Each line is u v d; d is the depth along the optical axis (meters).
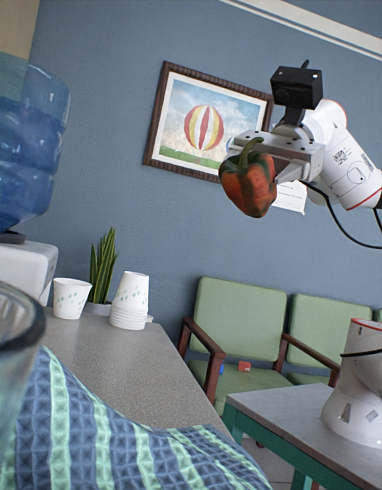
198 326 1.996
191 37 2.148
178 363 0.549
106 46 2.048
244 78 2.234
